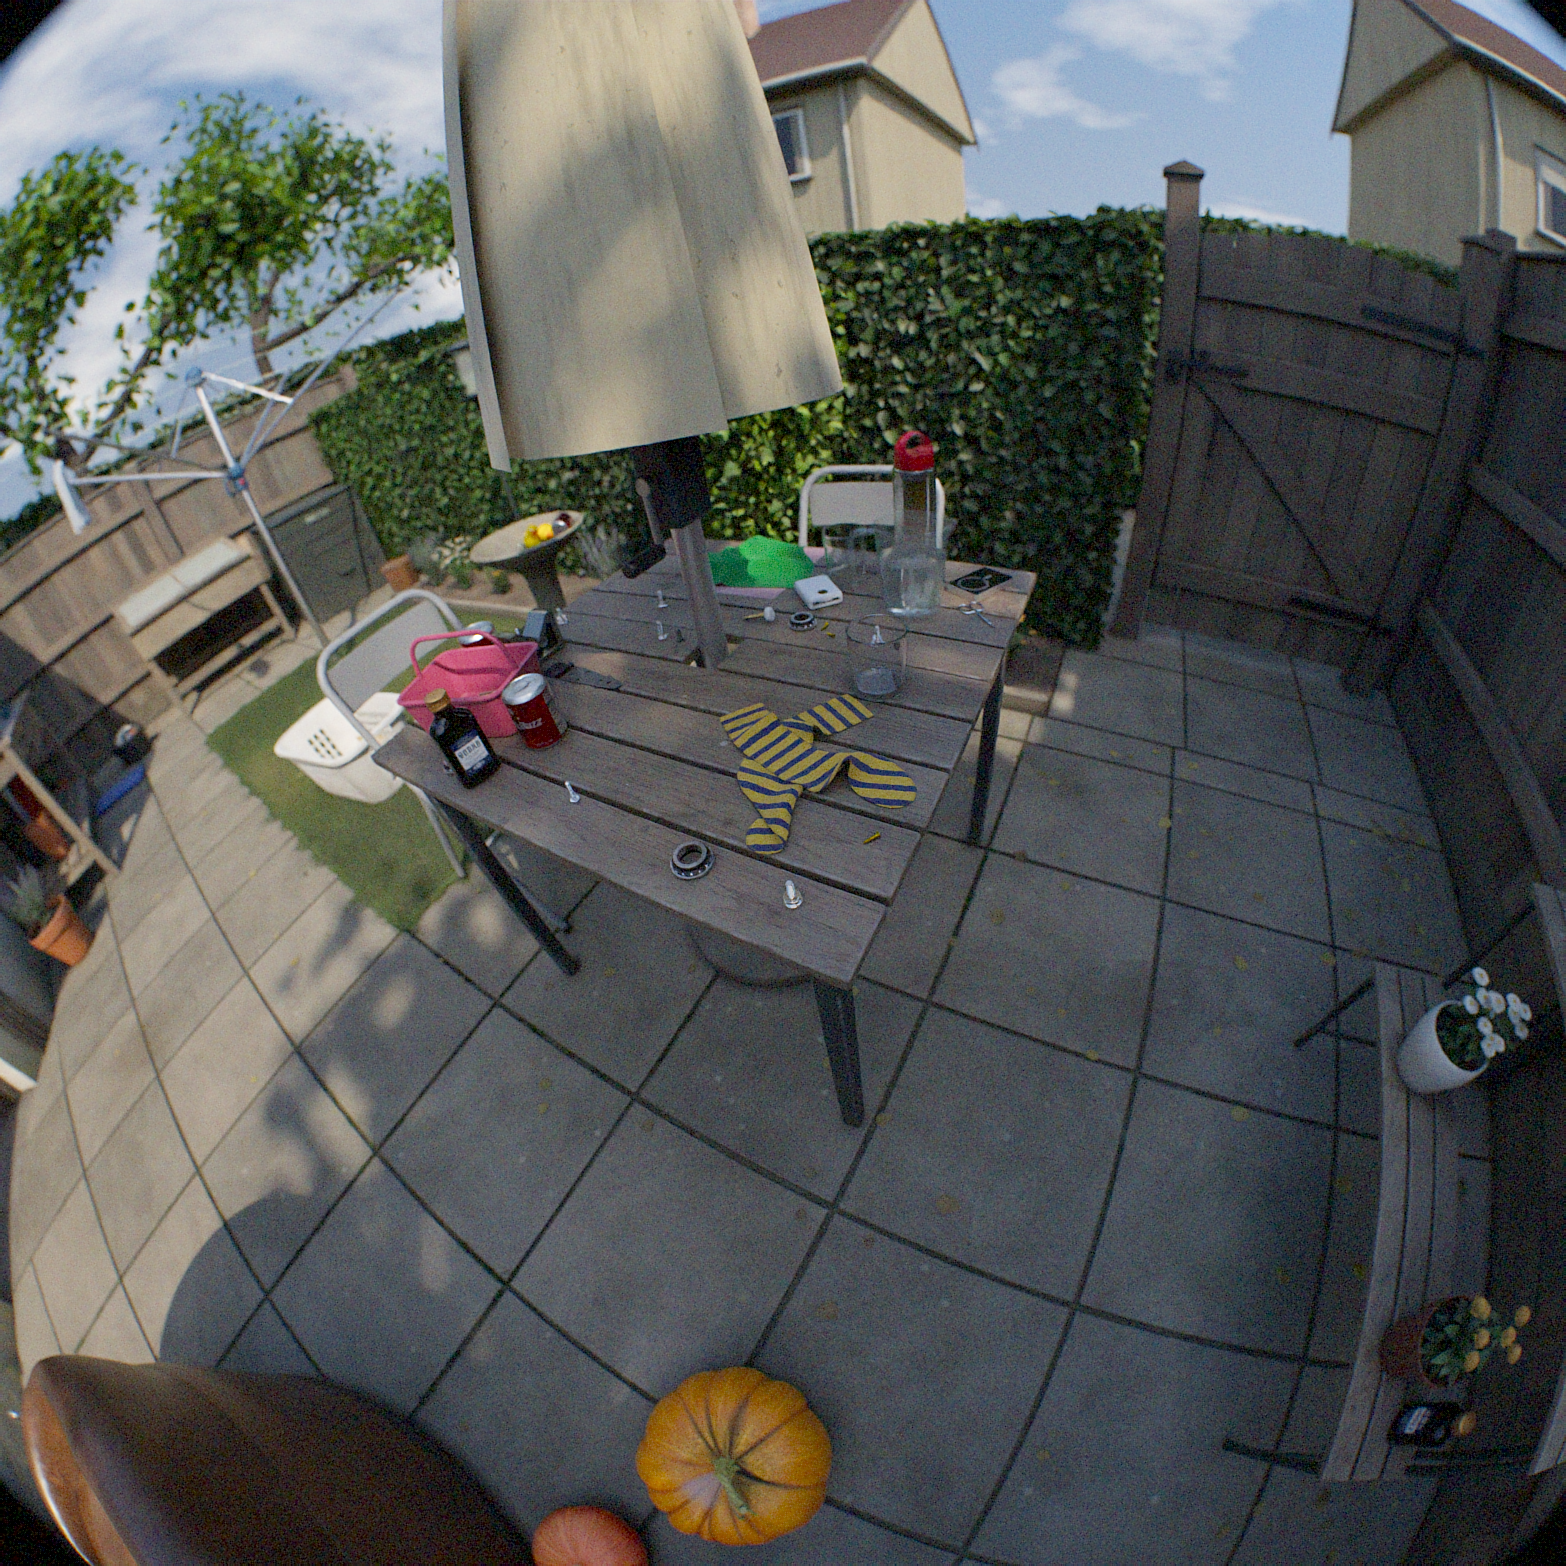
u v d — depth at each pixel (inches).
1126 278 47.54
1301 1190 29.57
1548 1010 21.73
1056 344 56.67
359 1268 32.54
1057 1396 24.35
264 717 104.90
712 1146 40.45
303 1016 50.73
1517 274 24.42
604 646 38.93
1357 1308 21.89
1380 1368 13.00
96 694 103.98
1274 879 49.32
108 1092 41.79
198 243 114.61
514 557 72.21
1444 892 43.01
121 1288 25.25
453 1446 23.12
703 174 15.69
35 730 69.46
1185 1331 25.28
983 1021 45.24
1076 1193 34.01
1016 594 37.30
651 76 12.78
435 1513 15.81
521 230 15.58
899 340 65.15
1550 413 26.72
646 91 12.71
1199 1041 40.06
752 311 19.28
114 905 66.47
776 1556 18.55
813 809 25.20
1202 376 54.89
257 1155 38.95
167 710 124.17
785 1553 18.70
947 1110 40.17
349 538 142.65
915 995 47.65
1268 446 55.79
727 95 14.54
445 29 10.52
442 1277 32.76
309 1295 30.14
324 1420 18.02
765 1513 17.88
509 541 82.49
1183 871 52.12
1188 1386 22.49
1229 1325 24.61
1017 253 51.66
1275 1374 20.97
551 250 15.89
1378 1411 11.28
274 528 120.81
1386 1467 8.52
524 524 83.86
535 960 54.39
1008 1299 29.72
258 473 130.65
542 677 29.79
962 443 71.12
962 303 58.52
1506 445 35.81
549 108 12.59
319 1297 30.18
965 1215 34.38
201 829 78.30
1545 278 19.95
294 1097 43.75
